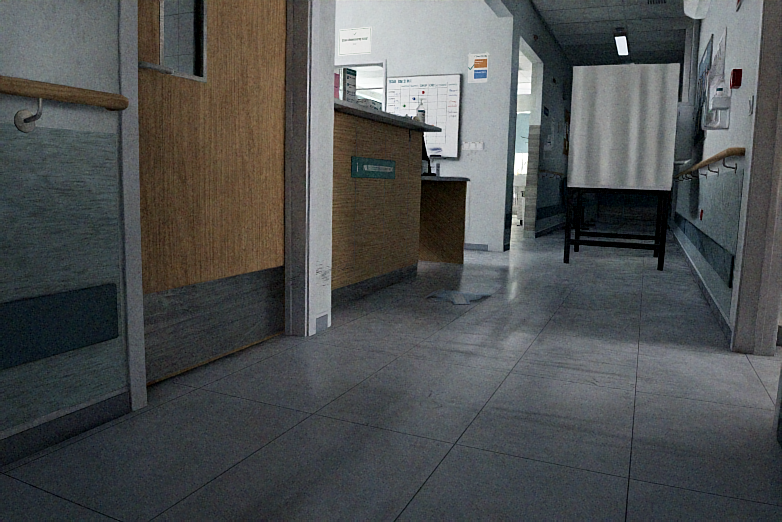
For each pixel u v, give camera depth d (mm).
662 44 8172
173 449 1485
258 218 2398
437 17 6090
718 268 3181
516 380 2100
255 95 2313
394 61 6340
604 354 2451
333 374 2115
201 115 2043
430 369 2203
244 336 2370
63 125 1443
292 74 2481
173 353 2007
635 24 7234
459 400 1893
